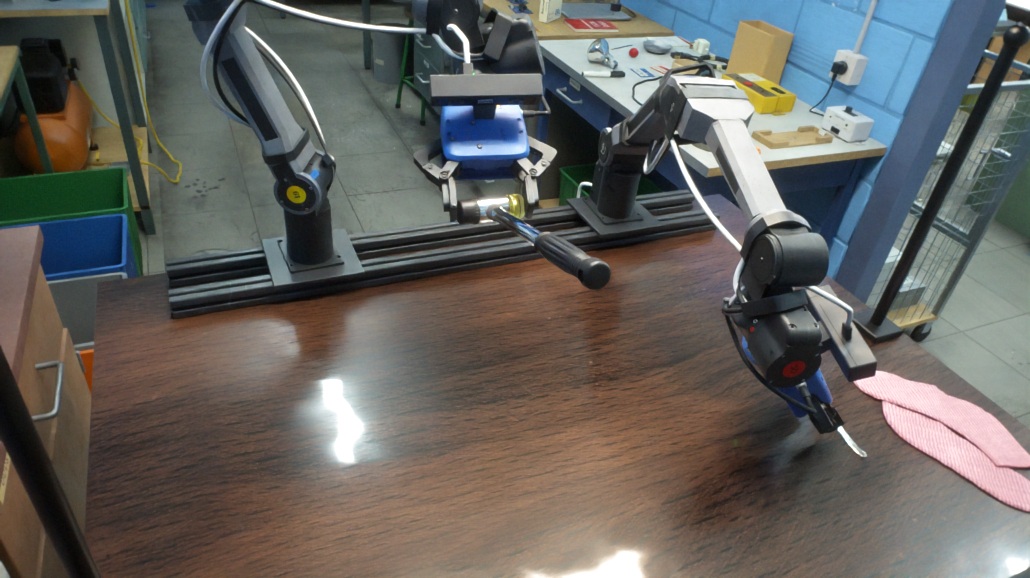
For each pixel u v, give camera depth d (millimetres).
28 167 2542
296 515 721
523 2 2743
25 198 2380
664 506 775
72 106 2680
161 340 916
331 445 801
